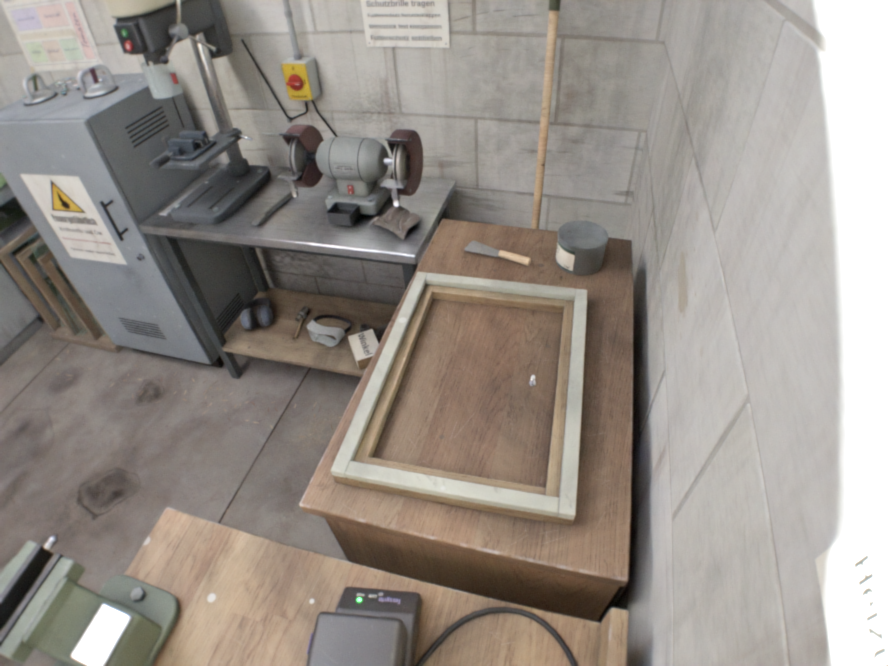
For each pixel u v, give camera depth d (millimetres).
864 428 240
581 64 1336
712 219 604
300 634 613
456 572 751
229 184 1631
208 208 1518
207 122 1764
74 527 1612
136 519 1638
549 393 812
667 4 1178
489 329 925
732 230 512
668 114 1050
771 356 373
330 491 698
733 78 570
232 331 2026
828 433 274
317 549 1560
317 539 1585
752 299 430
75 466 1794
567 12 1254
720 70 635
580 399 759
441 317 953
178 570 674
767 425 361
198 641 605
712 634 391
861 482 234
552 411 786
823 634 238
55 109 1418
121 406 2006
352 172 1411
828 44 332
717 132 622
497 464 721
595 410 784
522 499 644
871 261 254
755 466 374
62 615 529
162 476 1762
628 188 1557
